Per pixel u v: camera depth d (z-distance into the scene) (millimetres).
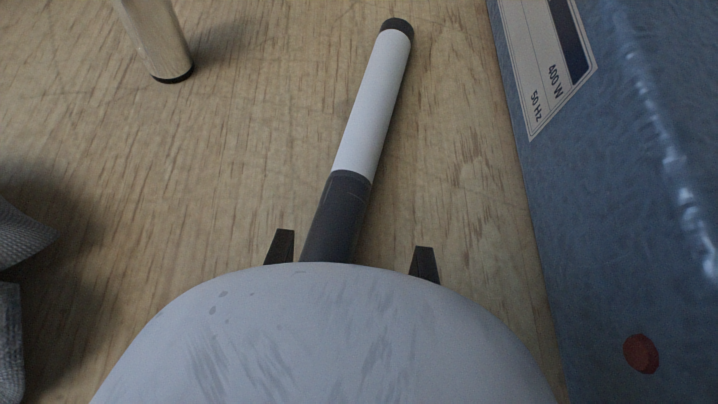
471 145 172
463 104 181
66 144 150
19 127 151
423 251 91
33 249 116
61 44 170
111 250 136
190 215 144
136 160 151
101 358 122
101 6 181
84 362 121
